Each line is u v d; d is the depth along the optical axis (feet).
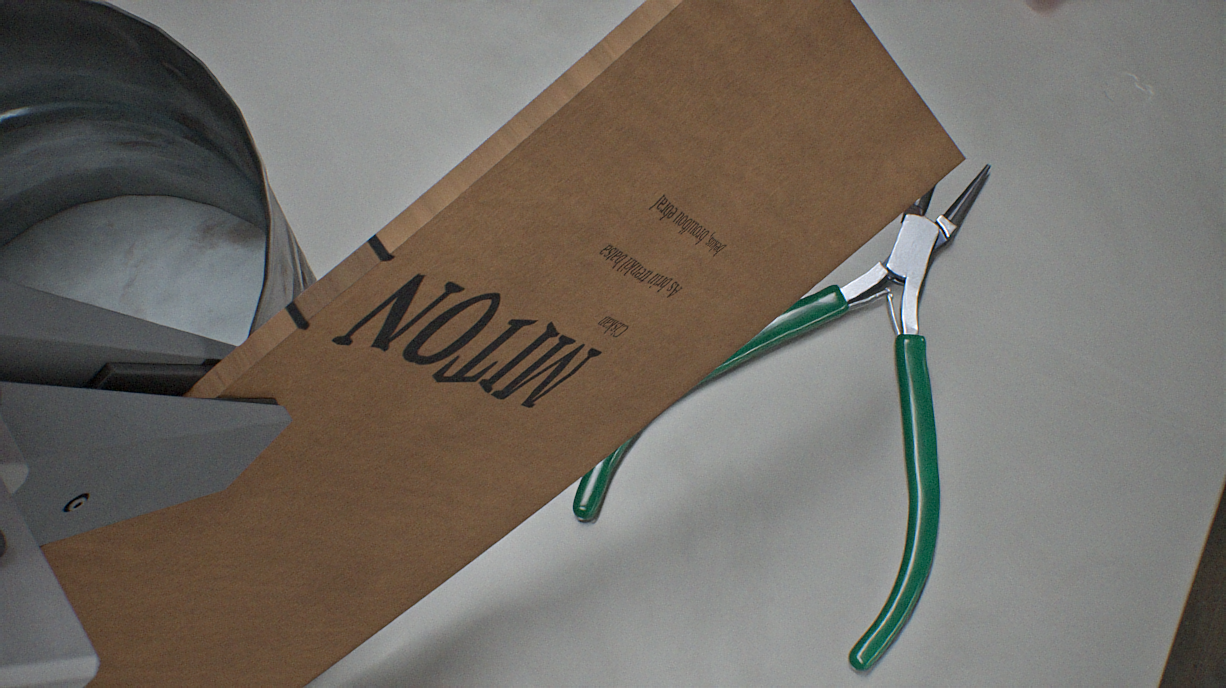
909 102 1.309
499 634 1.639
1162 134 1.744
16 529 0.782
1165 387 1.687
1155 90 1.755
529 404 1.323
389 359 1.136
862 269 1.715
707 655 1.634
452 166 1.742
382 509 1.325
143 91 1.423
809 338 1.700
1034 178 1.735
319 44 1.771
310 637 1.469
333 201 1.734
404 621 1.642
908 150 1.377
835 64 1.191
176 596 1.252
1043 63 1.762
